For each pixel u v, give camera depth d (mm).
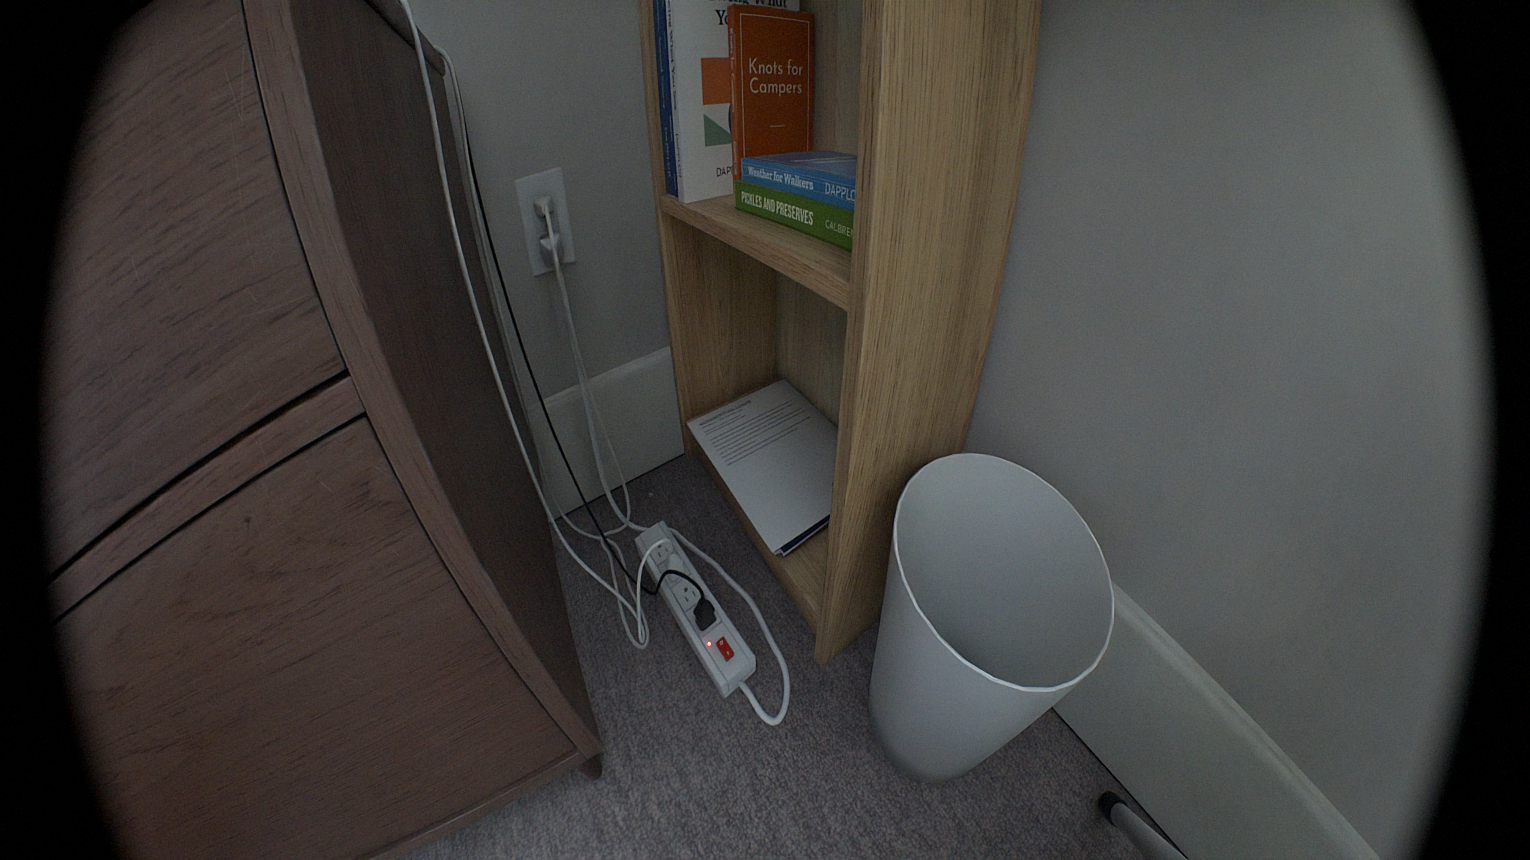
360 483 128
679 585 546
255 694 109
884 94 193
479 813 248
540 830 347
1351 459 120
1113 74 217
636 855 343
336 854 171
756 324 739
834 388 664
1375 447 103
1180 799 262
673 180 506
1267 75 119
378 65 129
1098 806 326
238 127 56
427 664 180
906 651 301
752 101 451
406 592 159
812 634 530
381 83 134
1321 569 146
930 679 279
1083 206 280
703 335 682
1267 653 189
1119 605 323
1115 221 258
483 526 201
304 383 101
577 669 340
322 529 121
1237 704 215
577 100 446
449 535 162
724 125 464
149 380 52
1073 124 262
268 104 59
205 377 70
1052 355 350
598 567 607
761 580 593
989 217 304
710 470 732
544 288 528
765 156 414
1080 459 348
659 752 423
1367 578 110
